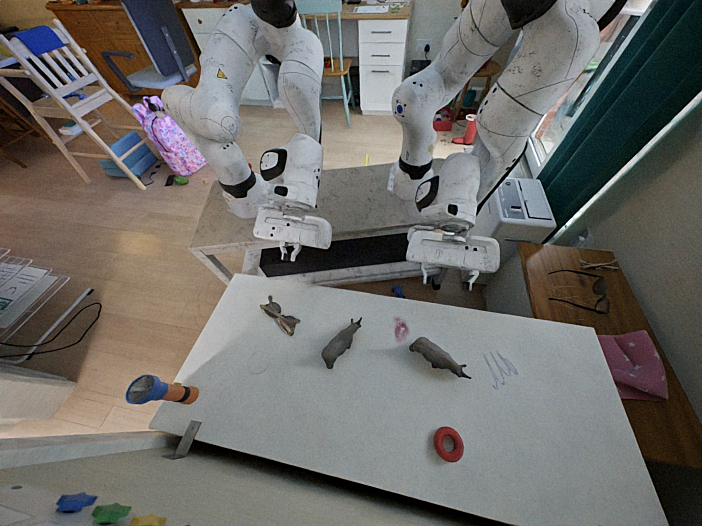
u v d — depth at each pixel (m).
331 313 0.610
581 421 0.464
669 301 0.746
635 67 0.758
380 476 0.430
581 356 0.530
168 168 2.101
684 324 0.702
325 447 0.457
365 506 0.414
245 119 2.569
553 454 0.438
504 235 0.987
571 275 0.869
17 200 1.923
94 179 2.048
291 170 0.571
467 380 0.511
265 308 0.608
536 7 0.351
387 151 2.117
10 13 2.787
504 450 0.444
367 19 1.890
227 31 0.595
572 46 0.347
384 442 0.457
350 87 2.388
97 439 0.388
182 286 1.404
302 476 0.503
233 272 1.446
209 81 0.590
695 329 0.676
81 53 1.559
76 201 1.889
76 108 1.584
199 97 0.581
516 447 0.446
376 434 0.465
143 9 1.671
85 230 1.701
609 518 0.391
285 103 0.640
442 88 0.628
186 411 0.500
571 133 1.035
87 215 1.791
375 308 0.613
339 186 0.977
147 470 0.361
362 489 0.508
